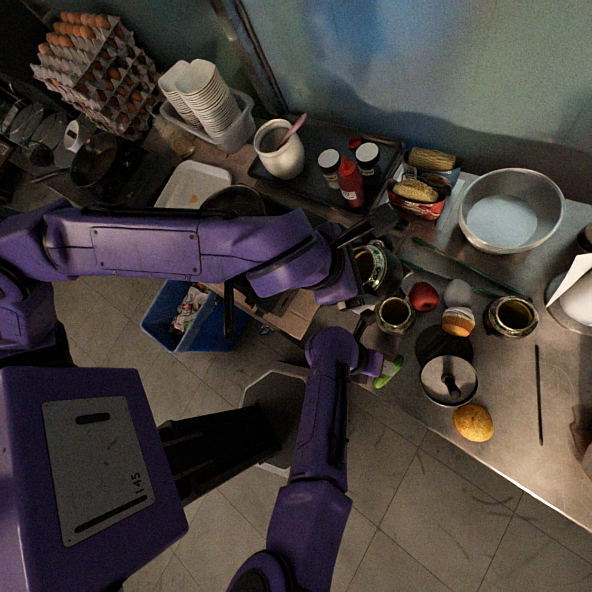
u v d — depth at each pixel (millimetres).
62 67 1114
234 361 1810
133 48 1146
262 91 965
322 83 1122
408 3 755
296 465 375
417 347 723
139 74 1219
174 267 286
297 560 286
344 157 715
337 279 346
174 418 1838
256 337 1806
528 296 667
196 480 845
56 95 1272
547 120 1598
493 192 726
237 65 1219
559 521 1174
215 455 972
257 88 964
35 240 282
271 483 1553
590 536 1136
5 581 341
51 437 433
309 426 400
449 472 1324
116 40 1110
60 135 1357
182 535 511
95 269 298
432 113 1117
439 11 800
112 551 411
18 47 1131
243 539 1524
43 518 373
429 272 751
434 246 778
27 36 1137
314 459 349
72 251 293
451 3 804
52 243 283
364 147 793
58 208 302
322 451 361
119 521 440
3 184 3292
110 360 2128
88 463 452
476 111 1741
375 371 566
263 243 251
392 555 1311
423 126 1152
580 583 1110
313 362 509
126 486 478
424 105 1061
